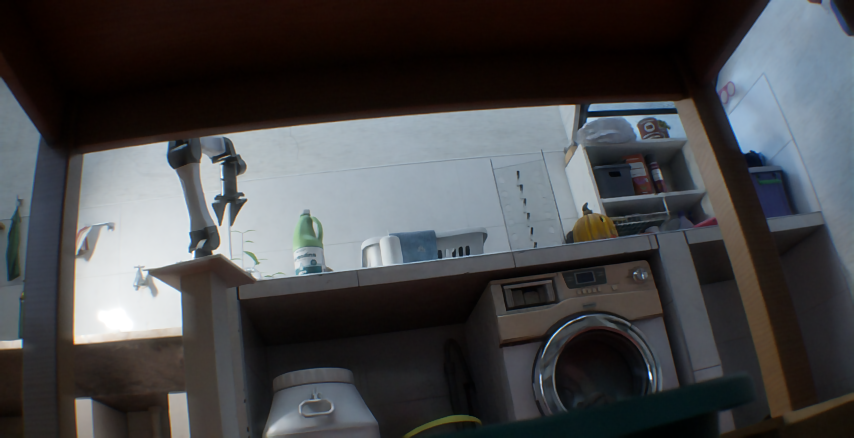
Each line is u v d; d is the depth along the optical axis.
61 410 0.581
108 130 0.728
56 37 0.628
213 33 0.694
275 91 0.773
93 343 2.098
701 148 0.822
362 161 2.977
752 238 0.746
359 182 2.925
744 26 0.707
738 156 0.795
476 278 2.173
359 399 1.969
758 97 2.728
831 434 0.348
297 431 1.815
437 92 0.796
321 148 2.983
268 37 0.722
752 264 0.733
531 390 2.008
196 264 1.658
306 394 1.905
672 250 2.226
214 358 1.613
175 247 2.777
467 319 2.558
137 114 0.741
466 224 2.898
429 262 2.111
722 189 0.784
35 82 0.620
